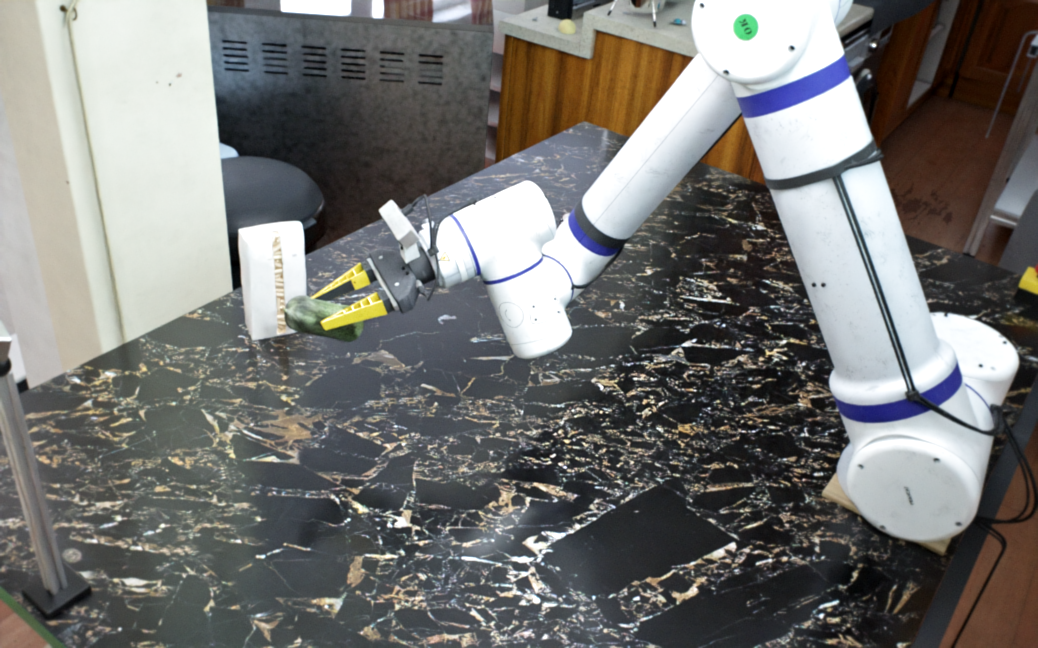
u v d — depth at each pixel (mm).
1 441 1441
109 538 1302
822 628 1275
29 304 1981
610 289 1950
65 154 1650
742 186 2421
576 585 1301
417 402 1598
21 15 1544
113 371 1600
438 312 1828
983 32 5112
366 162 2889
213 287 2064
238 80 2737
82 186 1701
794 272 2073
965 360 1307
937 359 1176
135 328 1927
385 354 1702
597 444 1547
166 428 1494
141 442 1464
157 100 1763
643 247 2110
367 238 2042
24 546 1279
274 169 2304
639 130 1395
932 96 5411
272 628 1204
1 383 1023
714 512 1440
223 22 2645
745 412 1649
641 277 2001
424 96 2780
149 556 1282
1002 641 2214
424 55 3083
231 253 2168
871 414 1191
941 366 1168
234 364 1643
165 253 1917
